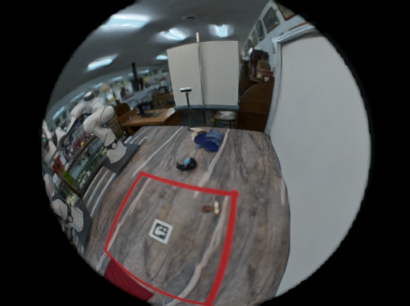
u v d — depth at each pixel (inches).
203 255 8.42
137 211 13.17
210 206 14.36
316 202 5.98
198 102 39.24
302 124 11.42
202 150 24.37
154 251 8.22
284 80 14.81
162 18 28.33
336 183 3.52
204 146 24.72
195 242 10.04
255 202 13.91
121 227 10.04
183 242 9.99
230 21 45.33
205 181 17.98
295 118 13.35
